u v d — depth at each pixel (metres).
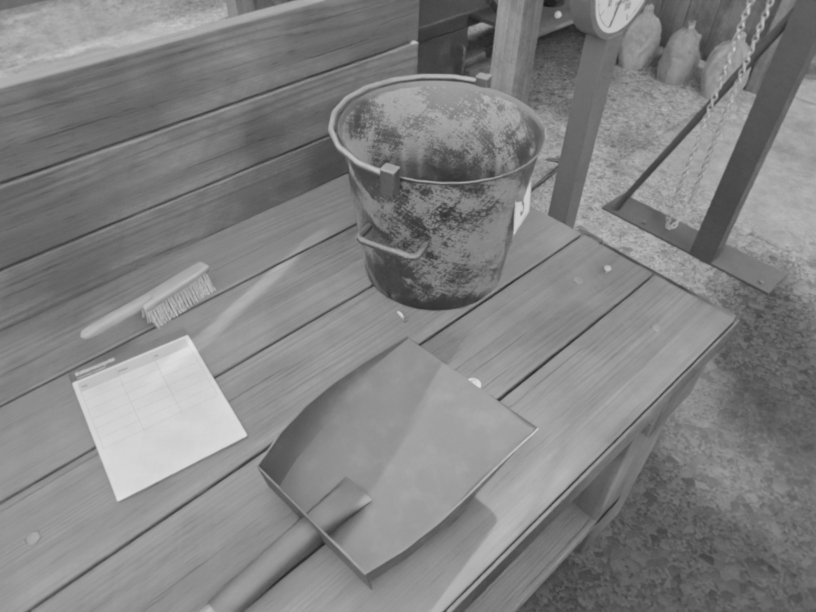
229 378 1.162
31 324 1.255
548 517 0.988
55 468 1.023
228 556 0.920
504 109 1.281
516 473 1.027
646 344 1.241
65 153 1.151
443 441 1.025
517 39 1.924
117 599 0.873
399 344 1.154
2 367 1.173
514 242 1.472
